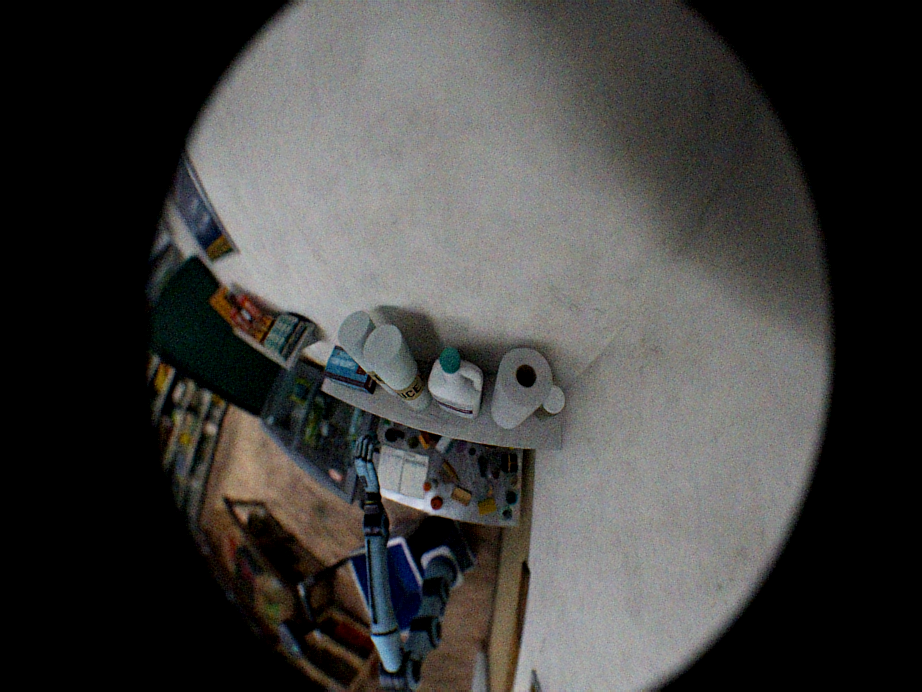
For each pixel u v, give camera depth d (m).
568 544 0.317
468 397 0.350
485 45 0.069
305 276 0.318
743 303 0.074
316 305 0.415
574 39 0.052
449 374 0.311
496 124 0.129
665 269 0.203
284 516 0.724
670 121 0.071
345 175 0.161
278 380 0.839
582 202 0.176
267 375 0.853
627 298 0.268
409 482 0.710
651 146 0.100
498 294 0.315
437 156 0.157
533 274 0.272
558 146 0.136
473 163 0.163
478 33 0.060
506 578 0.687
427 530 0.961
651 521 0.139
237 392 0.526
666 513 0.121
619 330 0.334
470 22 0.051
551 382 0.312
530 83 0.093
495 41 0.065
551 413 0.452
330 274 0.311
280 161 0.110
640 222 0.169
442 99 0.110
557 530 0.396
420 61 0.077
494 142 0.143
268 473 0.882
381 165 0.160
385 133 0.131
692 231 0.141
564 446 0.513
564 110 0.107
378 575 0.232
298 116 0.077
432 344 0.480
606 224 0.187
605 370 0.373
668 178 0.115
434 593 0.404
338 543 0.824
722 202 0.082
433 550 0.677
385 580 0.235
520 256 0.251
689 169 0.093
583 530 0.287
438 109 0.117
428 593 0.400
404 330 0.447
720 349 0.105
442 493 0.711
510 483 0.705
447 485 0.735
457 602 0.751
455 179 0.178
